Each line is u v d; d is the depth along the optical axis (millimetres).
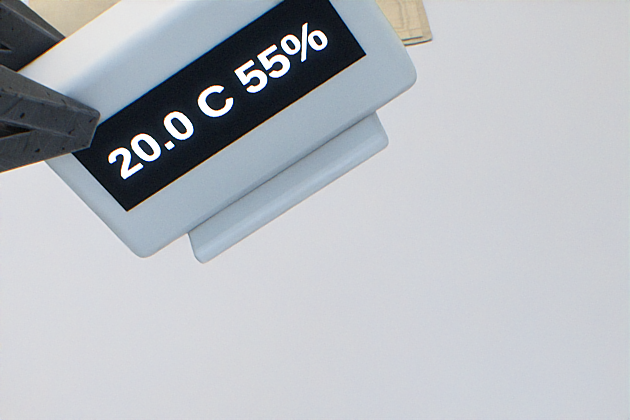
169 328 555
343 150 394
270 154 396
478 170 590
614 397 515
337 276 563
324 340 544
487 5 653
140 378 541
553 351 530
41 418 534
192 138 386
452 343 537
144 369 543
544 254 559
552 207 574
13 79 352
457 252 564
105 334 556
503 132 602
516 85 619
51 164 382
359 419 520
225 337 549
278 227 581
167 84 374
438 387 525
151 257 578
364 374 532
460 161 594
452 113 612
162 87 374
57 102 360
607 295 544
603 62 623
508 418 514
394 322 546
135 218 399
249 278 566
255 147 393
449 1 657
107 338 554
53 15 670
